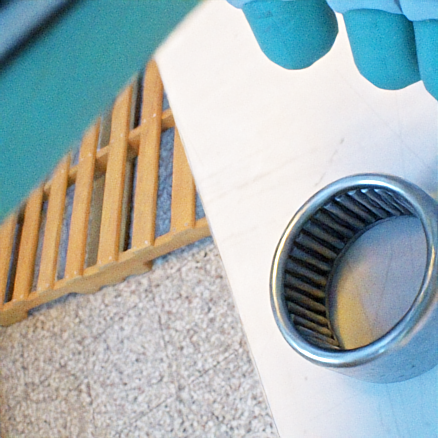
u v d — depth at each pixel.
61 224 1.941
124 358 1.665
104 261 1.687
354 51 0.128
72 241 1.835
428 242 0.140
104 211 1.774
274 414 0.182
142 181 1.699
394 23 0.117
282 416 0.180
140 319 1.677
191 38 0.285
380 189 0.159
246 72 0.248
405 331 0.136
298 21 0.128
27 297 1.927
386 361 0.141
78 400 1.736
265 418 1.292
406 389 0.157
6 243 2.128
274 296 0.165
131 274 1.738
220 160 0.240
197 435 1.398
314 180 0.204
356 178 0.160
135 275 1.759
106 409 1.641
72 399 1.756
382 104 0.196
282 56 0.134
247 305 0.205
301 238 0.171
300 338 0.155
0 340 2.153
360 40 0.123
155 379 1.556
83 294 1.900
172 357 1.543
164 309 1.626
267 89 0.236
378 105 0.197
